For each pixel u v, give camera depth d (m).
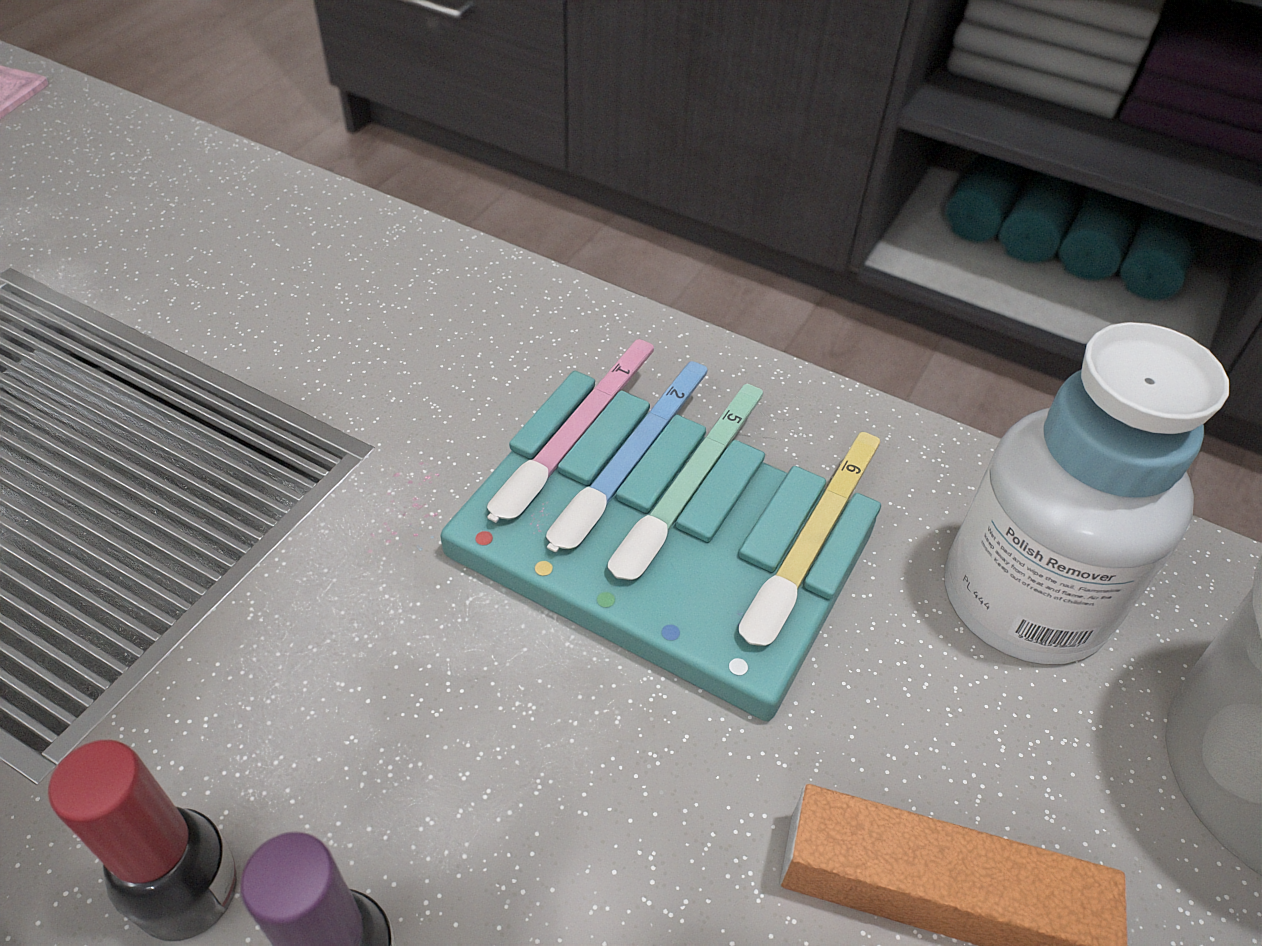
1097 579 0.333
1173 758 0.354
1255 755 0.325
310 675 0.363
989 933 0.302
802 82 1.389
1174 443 0.311
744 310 1.656
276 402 0.447
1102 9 1.270
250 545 0.443
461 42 1.639
